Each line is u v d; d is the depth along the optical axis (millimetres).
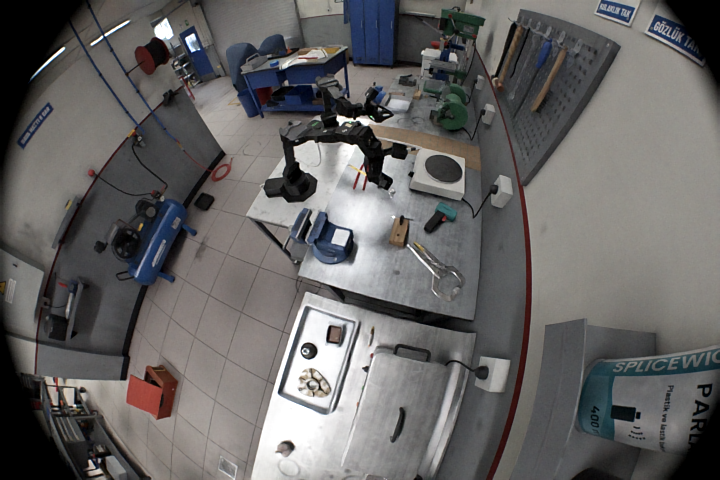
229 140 2616
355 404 595
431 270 764
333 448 517
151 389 940
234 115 2986
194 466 832
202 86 4358
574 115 285
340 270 785
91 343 770
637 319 128
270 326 1519
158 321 1457
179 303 1560
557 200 372
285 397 576
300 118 2718
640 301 131
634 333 100
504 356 435
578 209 297
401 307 1423
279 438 521
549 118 378
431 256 790
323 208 1003
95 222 884
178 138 1628
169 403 1067
